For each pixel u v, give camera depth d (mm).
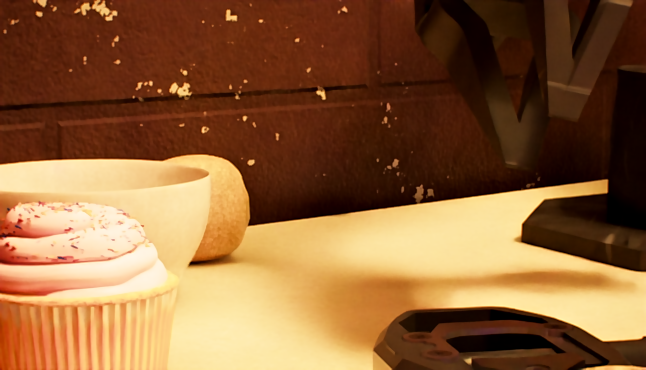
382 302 580
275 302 581
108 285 445
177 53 743
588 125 949
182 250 561
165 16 736
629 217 702
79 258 443
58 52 700
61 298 439
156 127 739
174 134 747
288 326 540
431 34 515
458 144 876
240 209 651
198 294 595
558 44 450
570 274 635
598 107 954
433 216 792
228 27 761
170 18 738
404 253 685
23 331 441
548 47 449
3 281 445
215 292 599
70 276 440
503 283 617
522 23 527
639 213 696
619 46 961
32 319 439
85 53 709
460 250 692
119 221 459
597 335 526
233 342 516
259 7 772
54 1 696
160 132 741
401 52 839
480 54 498
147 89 734
